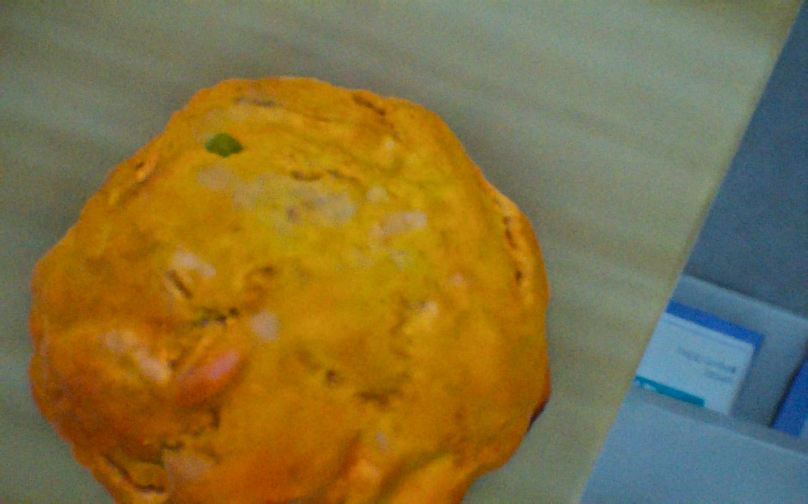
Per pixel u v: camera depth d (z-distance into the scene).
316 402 0.154
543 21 0.171
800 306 1.126
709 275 1.107
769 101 1.061
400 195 0.151
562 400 0.190
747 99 0.178
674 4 0.173
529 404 0.168
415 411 0.156
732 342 0.952
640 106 0.177
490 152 0.176
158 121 0.170
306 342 0.151
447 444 0.159
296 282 0.149
